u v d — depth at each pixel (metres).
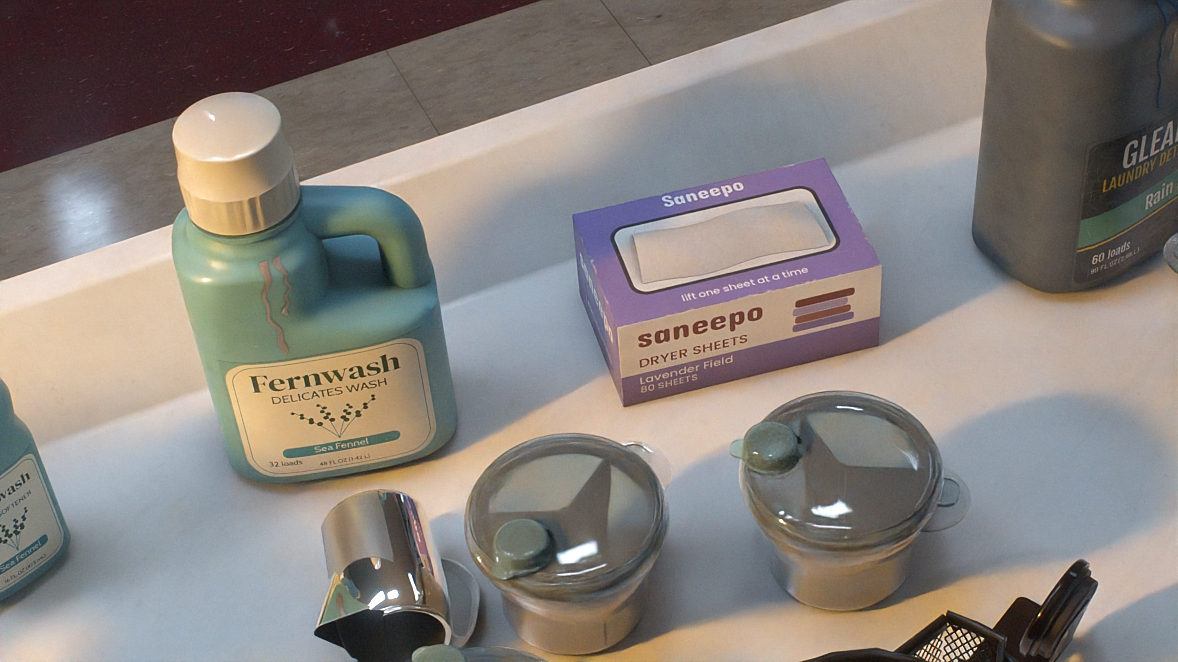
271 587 1.215
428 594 1.134
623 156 1.383
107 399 1.309
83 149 2.796
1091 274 1.317
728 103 1.399
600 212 1.317
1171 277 1.343
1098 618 1.161
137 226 2.682
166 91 2.872
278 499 1.261
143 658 1.185
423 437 1.252
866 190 1.419
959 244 1.377
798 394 1.293
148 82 2.888
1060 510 1.216
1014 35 1.220
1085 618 1.162
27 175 2.766
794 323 1.283
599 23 2.915
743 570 1.201
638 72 1.396
